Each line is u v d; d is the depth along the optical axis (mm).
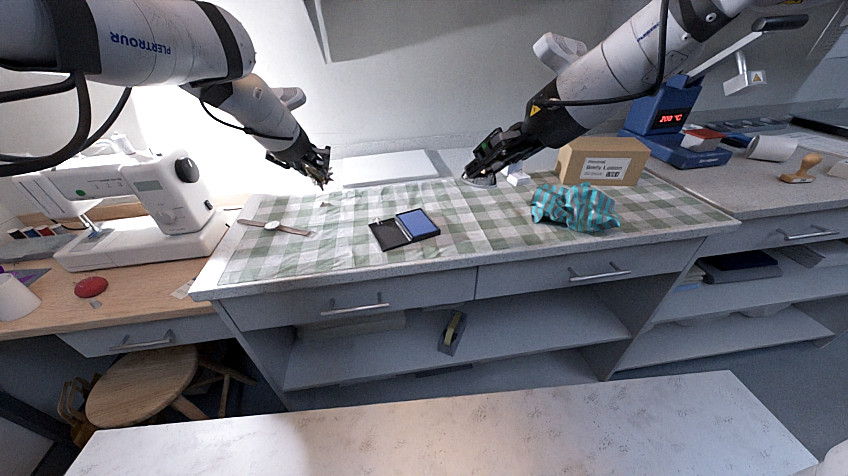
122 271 849
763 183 787
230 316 668
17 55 174
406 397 1171
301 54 883
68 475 504
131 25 204
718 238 784
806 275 1152
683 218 677
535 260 684
